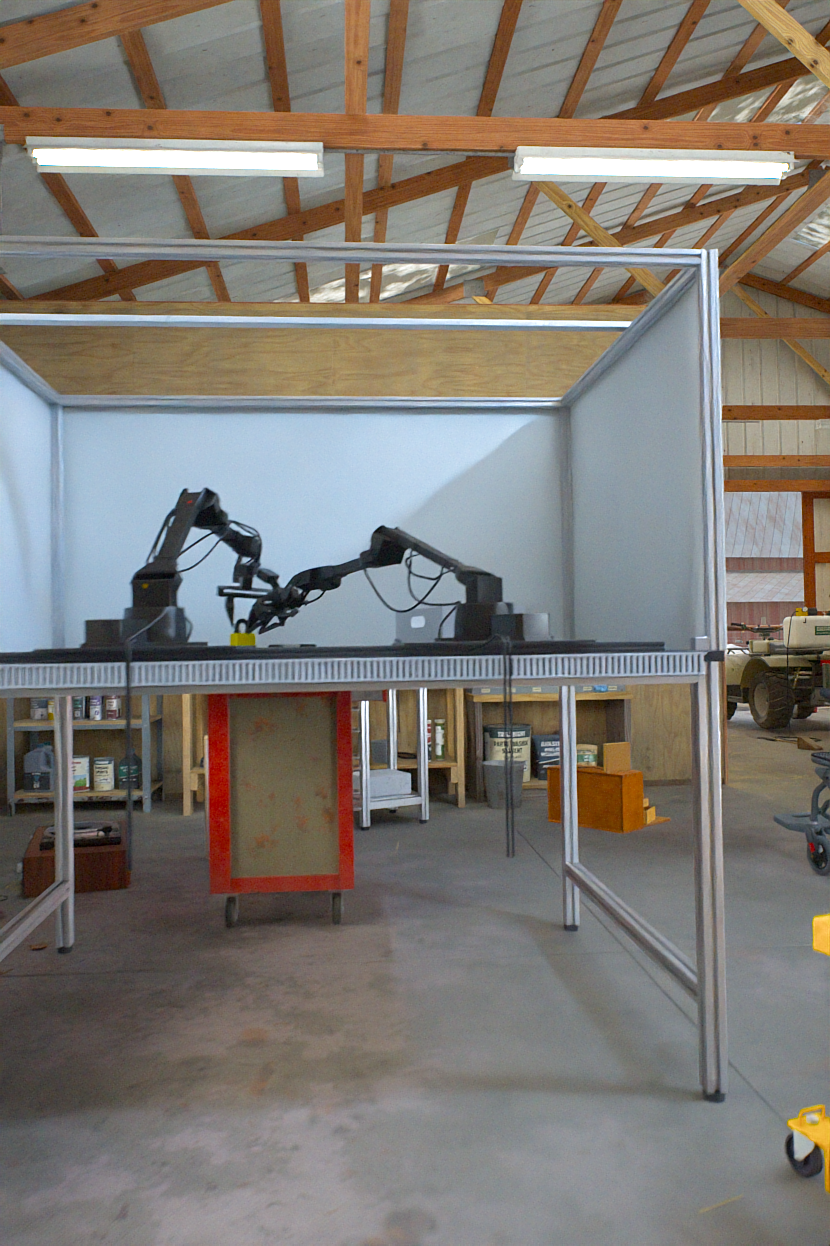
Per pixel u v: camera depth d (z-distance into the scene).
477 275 9.025
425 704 4.823
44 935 3.045
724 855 4.001
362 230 7.129
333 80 5.114
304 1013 2.367
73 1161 1.703
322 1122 1.827
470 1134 1.773
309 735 3.073
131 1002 2.460
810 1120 1.599
